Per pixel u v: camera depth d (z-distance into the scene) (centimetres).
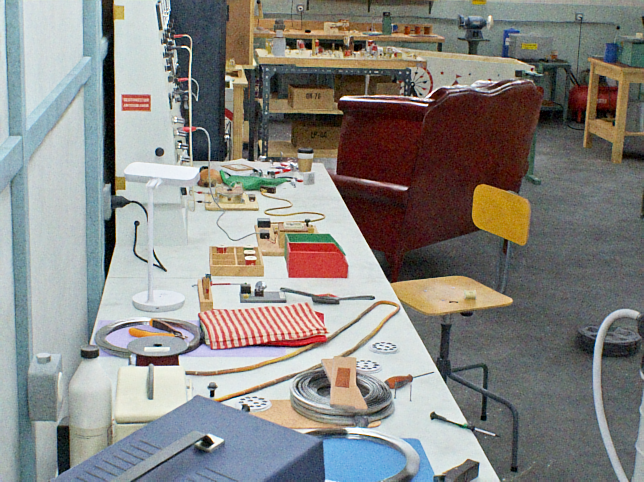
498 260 429.6
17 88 167.5
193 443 139.7
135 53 333.3
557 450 434.0
